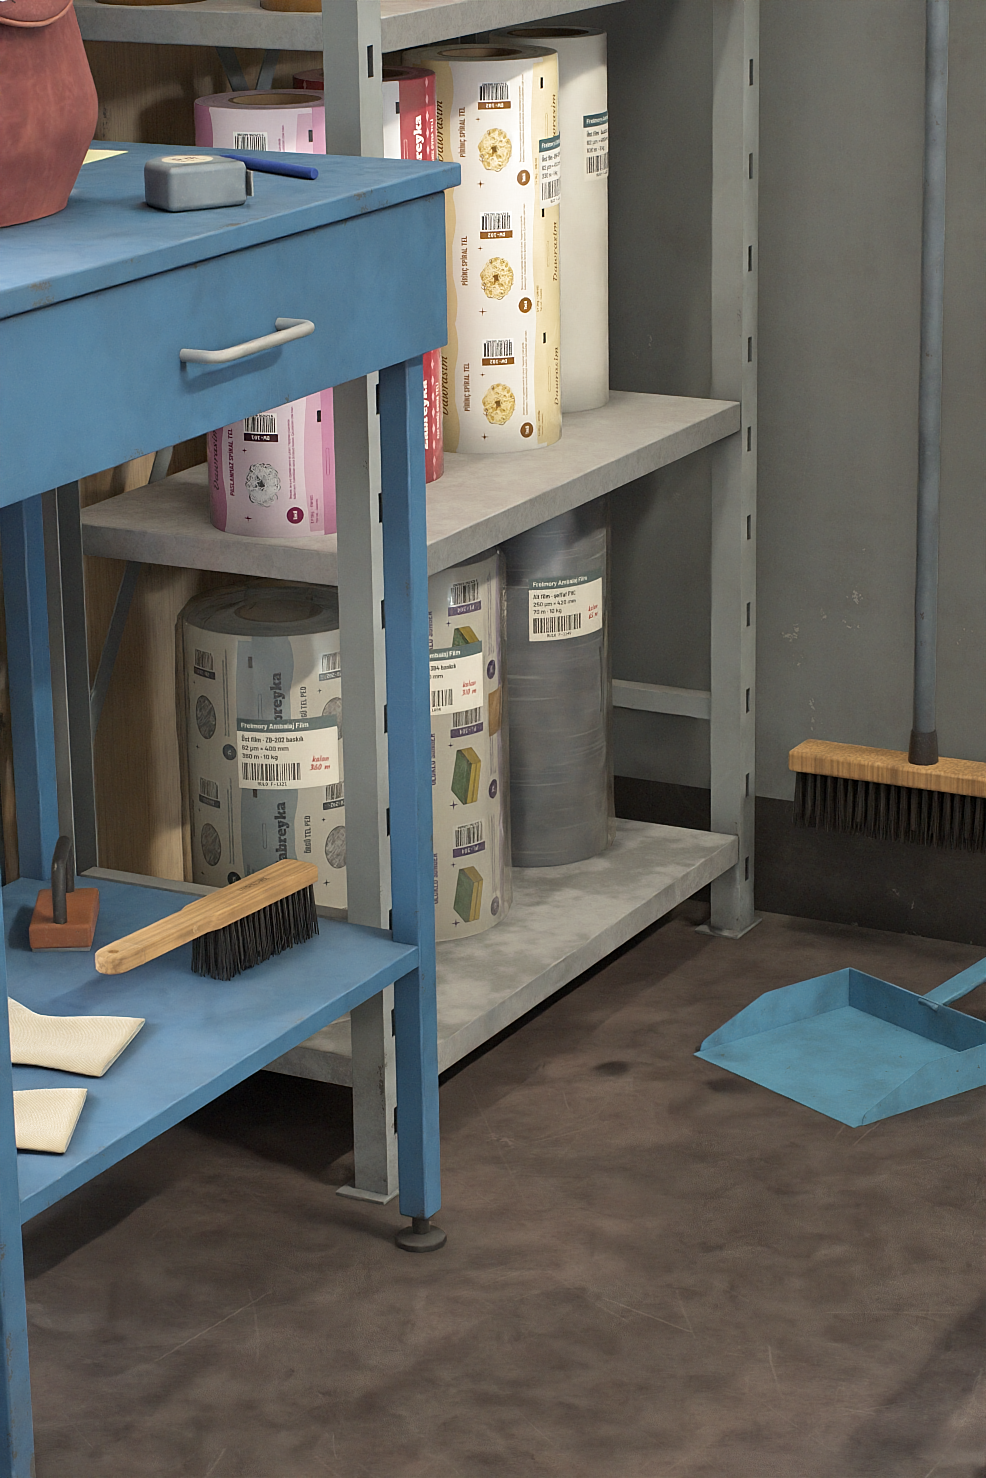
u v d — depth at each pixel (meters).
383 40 3.211
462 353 3.733
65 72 2.836
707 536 4.151
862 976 3.924
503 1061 3.819
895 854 4.145
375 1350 3.187
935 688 4.066
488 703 3.788
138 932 3.145
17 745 3.450
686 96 4.018
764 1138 3.616
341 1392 3.112
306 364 2.947
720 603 4.069
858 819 4.031
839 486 4.056
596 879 4.001
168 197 2.866
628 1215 3.447
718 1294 3.282
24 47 2.788
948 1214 3.438
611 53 4.047
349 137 3.201
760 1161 3.562
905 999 3.874
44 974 3.238
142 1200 3.497
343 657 3.350
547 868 4.039
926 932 4.153
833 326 4.008
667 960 4.097
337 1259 3.365
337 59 3.186
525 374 3.748
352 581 3.323
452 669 3.740
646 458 3.796
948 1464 2.975
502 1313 3.252
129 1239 3.413
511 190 3.687
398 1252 3.377
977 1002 3.959
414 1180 3.364
